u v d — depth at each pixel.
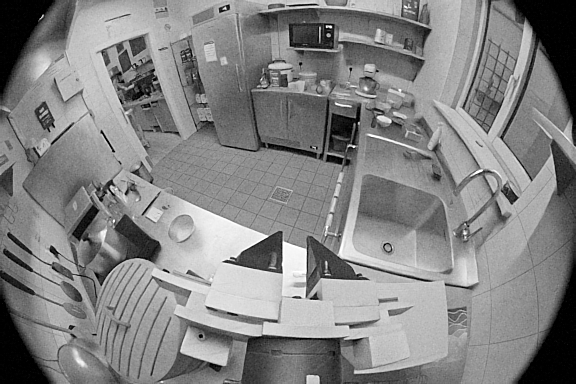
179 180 2.158
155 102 2.619
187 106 2.675
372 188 0.833
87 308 0.285
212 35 1.265
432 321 0.227
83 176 0.668
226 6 0.982
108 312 0.148
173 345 0.171
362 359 0.063
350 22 1.250
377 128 1.085
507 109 0.298
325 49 1.351
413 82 1.439
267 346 0.063
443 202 0.636
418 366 0.249
